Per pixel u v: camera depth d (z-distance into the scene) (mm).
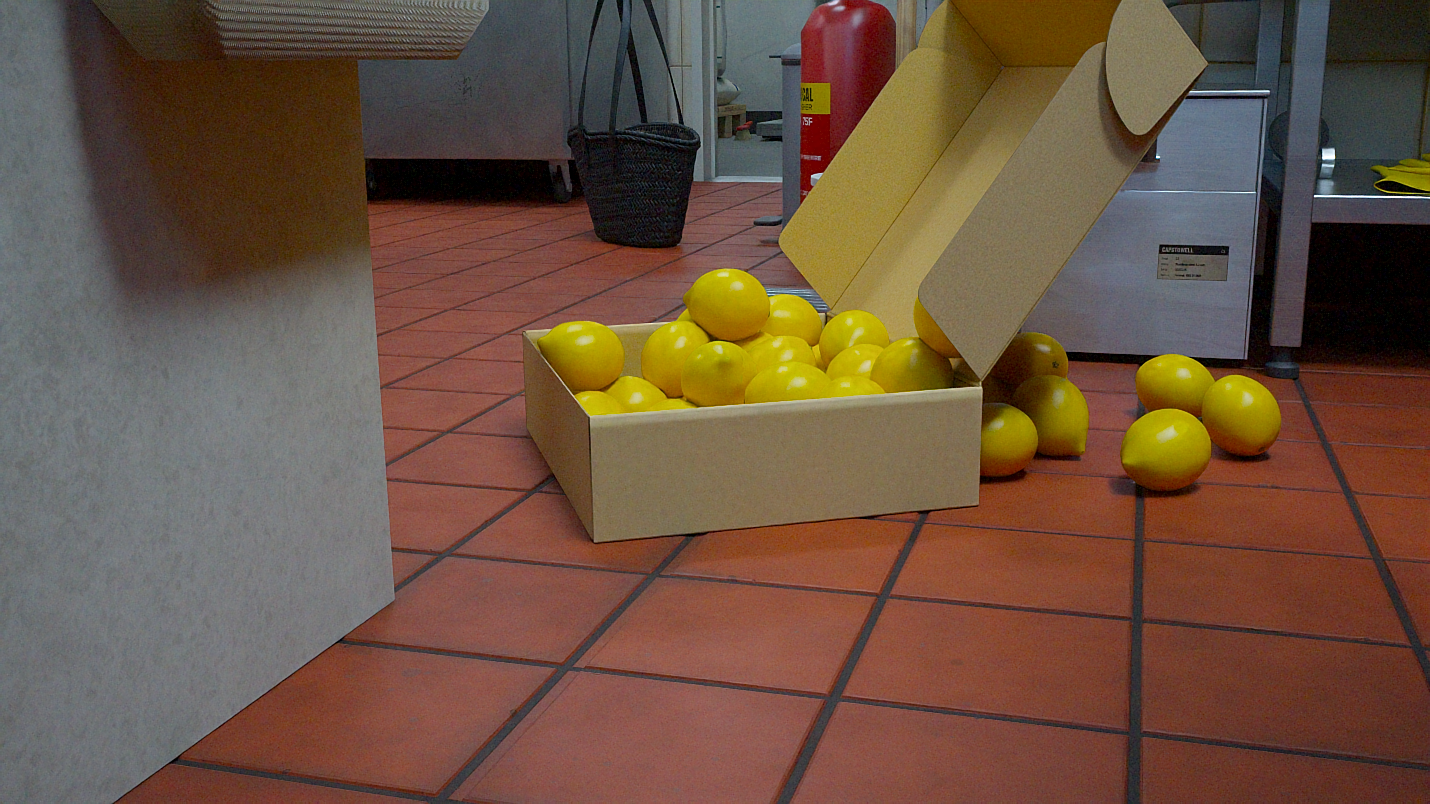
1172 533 1058
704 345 1216
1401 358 1653
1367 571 976
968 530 1071
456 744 744
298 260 814
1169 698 787
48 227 626
